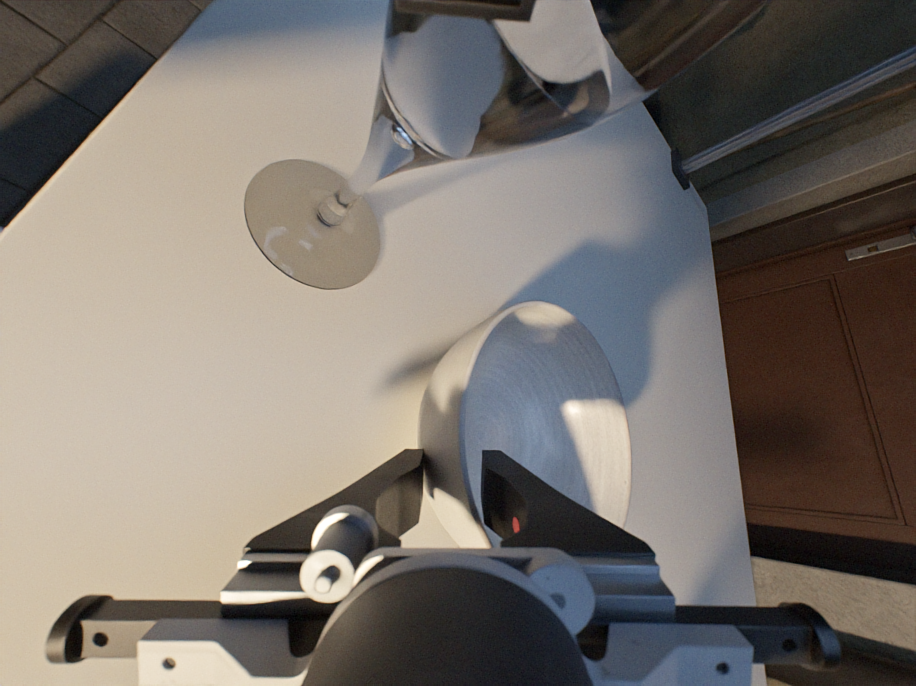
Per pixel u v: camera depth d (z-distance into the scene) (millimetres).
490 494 157
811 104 608
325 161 220
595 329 397
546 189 388
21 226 133
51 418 128
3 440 120
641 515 380
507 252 321
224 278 172
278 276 188
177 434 149
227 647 80
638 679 75
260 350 176
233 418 163
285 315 187
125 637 87
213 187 177
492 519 156
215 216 175
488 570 73
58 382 131
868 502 1003
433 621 59
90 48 744
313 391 188
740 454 1248
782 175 1259
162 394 149
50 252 136
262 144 197
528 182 367
